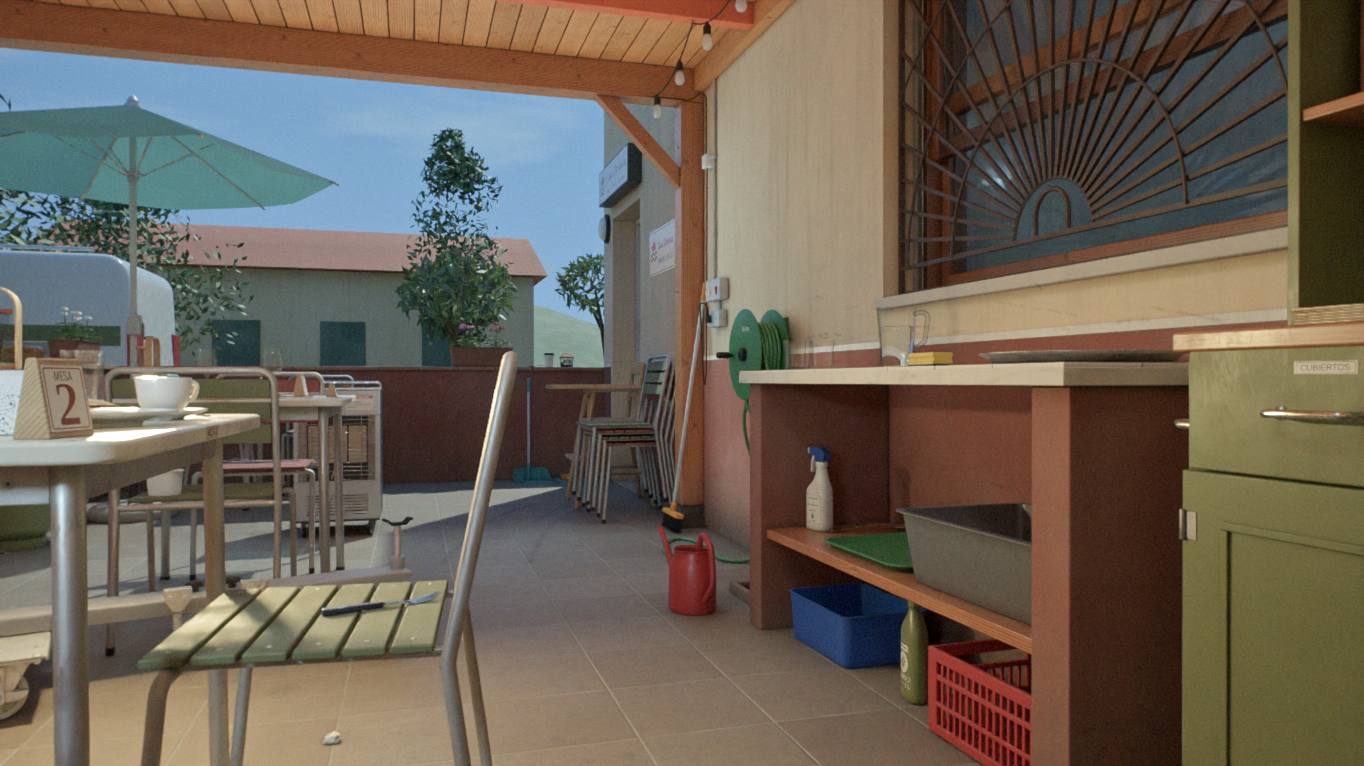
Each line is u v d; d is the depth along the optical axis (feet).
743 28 13.405
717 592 11.165
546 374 24.138
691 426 16.101
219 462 5.383
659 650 8.769
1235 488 4.028
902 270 9.998
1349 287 4.547
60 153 17.788
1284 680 3.804
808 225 11.915
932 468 9.073
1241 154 5.918
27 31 13.162
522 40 14.733
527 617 9.994
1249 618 3.962
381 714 7.094
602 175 23.092
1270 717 3.866
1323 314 4.142
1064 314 7.249
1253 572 3.943
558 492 21.144
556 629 9.511
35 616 7.623
